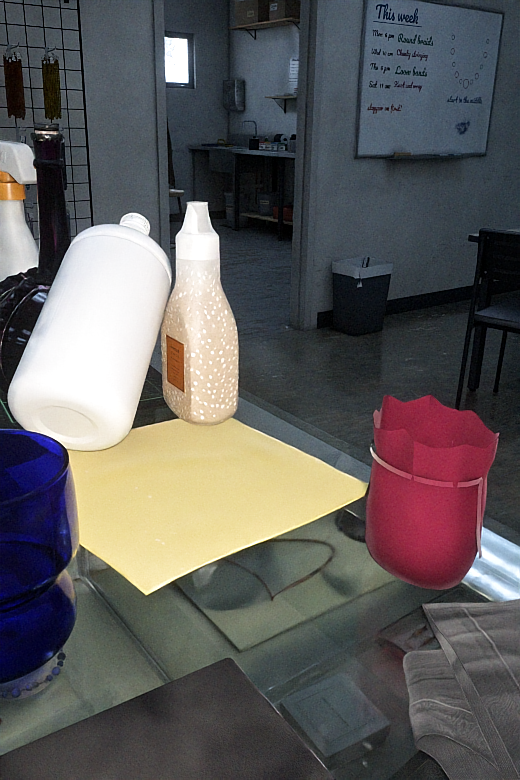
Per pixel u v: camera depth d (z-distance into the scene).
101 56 3.138
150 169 3.435
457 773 0.287
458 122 4.577
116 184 3.357
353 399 3.284
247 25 7.821
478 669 0.334
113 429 0.520
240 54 8.452
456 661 0.342
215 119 8.790
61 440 0.542
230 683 0.324
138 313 0.550
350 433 2.923
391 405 0.427
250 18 7.779
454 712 0.313
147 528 0.458
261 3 7.655
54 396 0.494
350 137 4.106
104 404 0.501
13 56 2.782
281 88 7.976
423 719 0.307
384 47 4.039
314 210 4.095
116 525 0.460
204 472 0.532
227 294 5.224
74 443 0.543
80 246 0.575
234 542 0.444
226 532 0.455
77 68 3.094
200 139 8.751
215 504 0.488
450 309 4.918
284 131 8.080
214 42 8.476
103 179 3.312
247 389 3.382
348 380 3.525
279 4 7.365
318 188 4.079
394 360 3.836
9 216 0.778
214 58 8.538
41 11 2.941
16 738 0.842
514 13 4.598
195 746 0.290
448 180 4.704
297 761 0.285
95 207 3.330
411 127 4.348
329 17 3.777
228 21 8.501
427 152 4.493
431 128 4.451
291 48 7.714
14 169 0.749
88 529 0.455
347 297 4.199
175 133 8.532
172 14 8.073
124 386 0.517
